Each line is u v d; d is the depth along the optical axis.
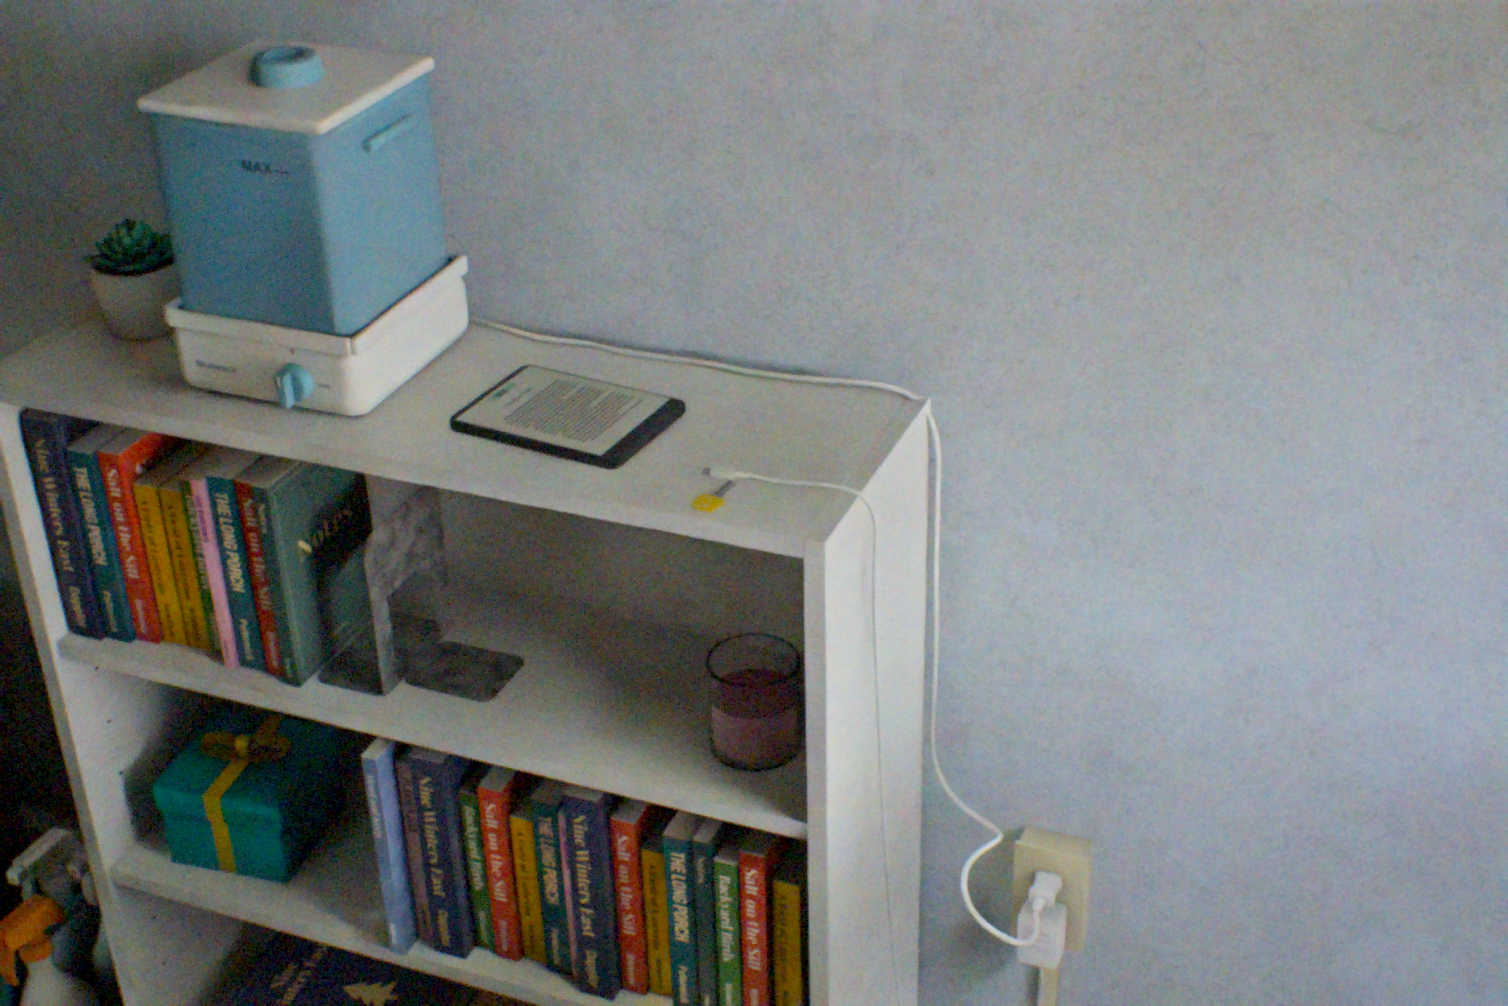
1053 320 1.646
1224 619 1.719
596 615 1.931
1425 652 1.661
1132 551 1.722
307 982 2.193
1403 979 1.828
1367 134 1.477
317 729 2.083
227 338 1.689
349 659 1.874
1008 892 1.959
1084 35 1.523
